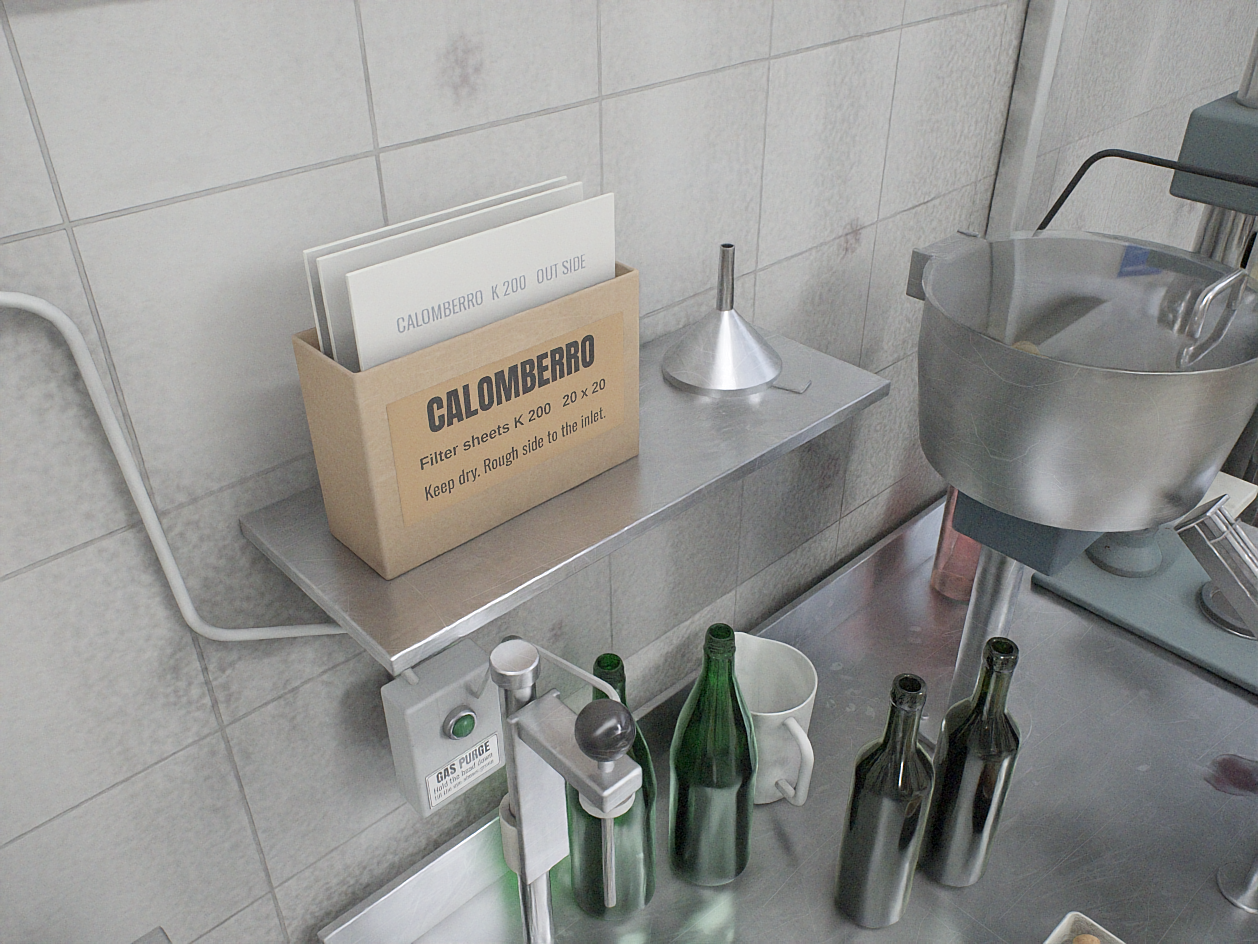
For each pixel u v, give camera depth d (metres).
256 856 0.895
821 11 0.960
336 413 0.640
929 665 1.366
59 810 0.744
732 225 0.994
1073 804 1.180
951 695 1.270
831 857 1.124
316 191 0.691
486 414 0.684
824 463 1.293
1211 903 1.076
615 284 0.719
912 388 1.373
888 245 1.196
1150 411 0.860
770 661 1.200
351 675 0.887
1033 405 0.890
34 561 0.660
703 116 0.909
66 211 0.592
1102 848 1.132
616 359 0.749
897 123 1.112
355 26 0.665
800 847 1.135
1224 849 1.130
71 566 0.678
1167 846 1.134
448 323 0.649
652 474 0.789
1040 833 1.148
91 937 0.808
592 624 1.094
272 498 0.762
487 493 0.714
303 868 0.941
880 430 1.359
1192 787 1.199
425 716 0.857
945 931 1.052
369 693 0.910
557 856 0.756
